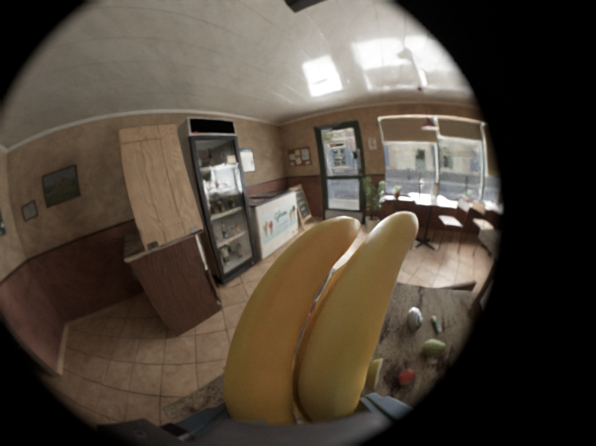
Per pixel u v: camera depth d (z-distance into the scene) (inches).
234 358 1.99
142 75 31.64
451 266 22.43
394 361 3.78
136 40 16.08
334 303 2.30
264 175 118.53
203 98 62.69
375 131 70.38
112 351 28.72
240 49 30.93
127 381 19.12
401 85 30.44
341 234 3.50
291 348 2.01
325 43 24.13
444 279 21.53
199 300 47.57
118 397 12.02
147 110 56.51
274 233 88.25
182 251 43.00
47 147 26.57
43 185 27.99
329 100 71.76
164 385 21.66
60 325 24.96
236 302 57.92
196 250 46.15
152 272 36.85
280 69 43.66
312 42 25.12
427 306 5.68
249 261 77.20
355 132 83.01
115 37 11.57
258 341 2.06
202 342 39.39
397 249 2.29
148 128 36.91
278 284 2.89
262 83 55.33
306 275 2.94
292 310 2.48
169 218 39.82
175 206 41.26
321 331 2.01
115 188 53.78
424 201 42.21
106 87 28.02
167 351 34.63
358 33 14.35
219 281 69.44
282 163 134.61
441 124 27.30
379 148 72.68
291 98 72.91
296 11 7.74
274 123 122.41
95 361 21.13
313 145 111.99
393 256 2.22
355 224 3.75
